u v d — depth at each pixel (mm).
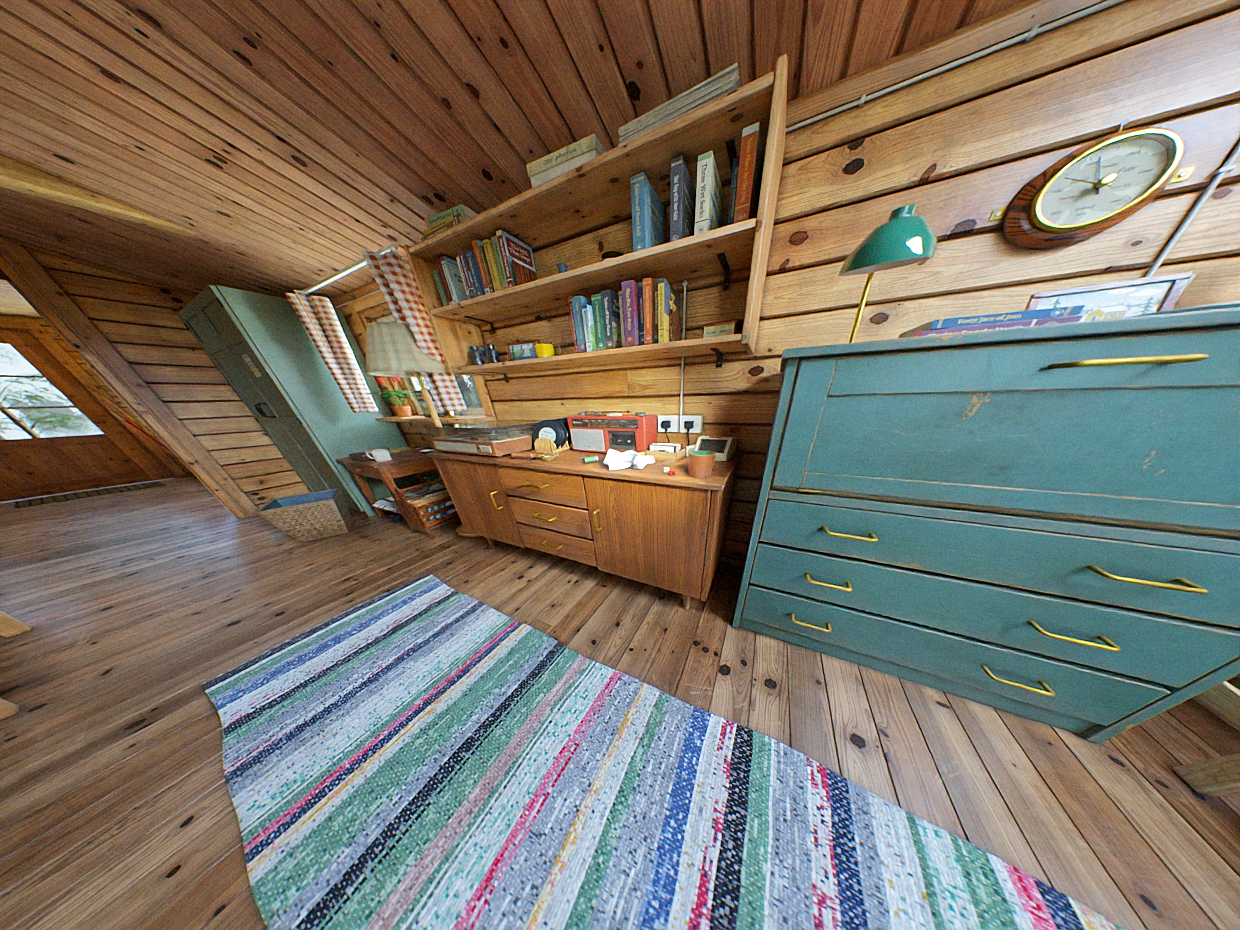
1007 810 512
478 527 1334
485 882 449
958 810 514
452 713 695
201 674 821
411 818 521
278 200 954
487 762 599
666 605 1040
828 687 735
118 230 1155
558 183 698
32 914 435
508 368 1140
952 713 668
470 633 935
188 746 646
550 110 643
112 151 814
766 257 702
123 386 1533
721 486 656
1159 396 363
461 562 1359
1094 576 475
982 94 516
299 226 1063
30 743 661
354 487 1839
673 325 809
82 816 538
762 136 586
